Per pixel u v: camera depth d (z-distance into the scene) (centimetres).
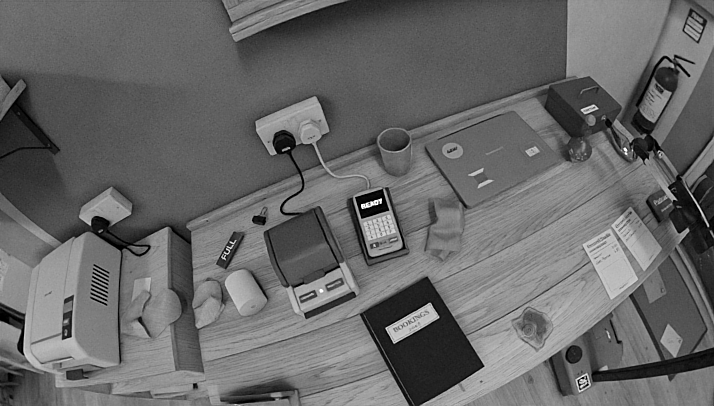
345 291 55.3
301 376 52.8
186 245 79.7
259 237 72.4
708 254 79.9
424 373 48.1
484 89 76.1
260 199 78.5
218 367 55.6
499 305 53.6
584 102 66.7
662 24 70.0
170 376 72.0
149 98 46.4
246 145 65.2
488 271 57.8
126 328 55.9
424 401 45.2
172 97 48.7
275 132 61.2
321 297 55.0
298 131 62.1
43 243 56.9
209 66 47.4
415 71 64.8
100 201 54.6
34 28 23.2
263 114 60.6
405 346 51.6
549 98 74.7
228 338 59.2
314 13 46.9
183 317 63.8
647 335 89.6
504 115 77.7
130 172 56.7
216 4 39.0
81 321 45.2
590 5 58.8
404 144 73.1
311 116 61.3
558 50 71.1
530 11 57.9
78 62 33.4
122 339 55.6
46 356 40.9
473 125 77.8
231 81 51.7
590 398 84.9
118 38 34.9
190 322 65.8
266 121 59.9
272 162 72.3
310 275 55.4
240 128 61.0
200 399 114.7
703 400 54.7
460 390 46.3
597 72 84.8
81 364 45.7
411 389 46.9
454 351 49.3
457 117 79.5
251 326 60.1
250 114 59.3
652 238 50.8
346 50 55.3
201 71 47.4
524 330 49.4
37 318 44.9
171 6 35.7
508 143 72.2
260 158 69.8
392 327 54.0
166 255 67.3
